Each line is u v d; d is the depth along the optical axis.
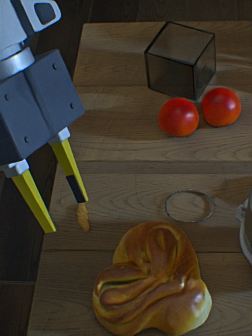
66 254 1.000
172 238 0.945
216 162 1.073
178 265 0.920
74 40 2.487
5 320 1.855
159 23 1.274
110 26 1.281
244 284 0.946
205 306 0.905
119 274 0.919
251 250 0.915
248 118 1.120
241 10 2.505
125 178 1.071
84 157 1.103
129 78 1.197
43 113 0.736
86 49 1.250
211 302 0.925
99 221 1.029
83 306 0.948
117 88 1.185
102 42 1.257
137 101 1.163
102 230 1.019
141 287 0.909
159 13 2.533
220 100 1.080
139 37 1.256
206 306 0.919
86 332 0.925
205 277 0.958
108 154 1.102
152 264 0.921
